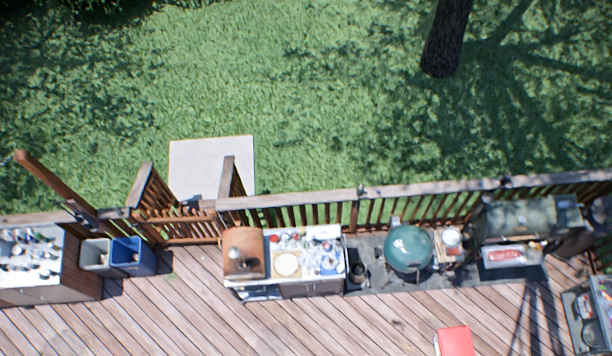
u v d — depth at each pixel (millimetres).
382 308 5248
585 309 4747
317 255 4517
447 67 6793
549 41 7142
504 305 5234
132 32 7285
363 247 5482
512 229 4357
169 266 5452
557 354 5050
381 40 7199
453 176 6461
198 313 5266
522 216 4315
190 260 5472
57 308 5313
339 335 5158
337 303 5275
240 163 6553
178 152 6628
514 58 7080
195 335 5186
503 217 4320
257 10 7432
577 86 6845
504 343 5099
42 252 4445
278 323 5214
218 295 5330
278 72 7077
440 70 6845
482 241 4496
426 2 7438
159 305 5304
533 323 5163
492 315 5200
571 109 6775
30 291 4708
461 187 4587
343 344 5126
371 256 5445
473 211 4677
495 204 4383
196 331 5200
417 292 5301
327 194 4589
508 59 7008
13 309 5318
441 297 5276
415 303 5260
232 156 5336
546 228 4371
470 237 4749
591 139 6583
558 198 4444
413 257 4473
